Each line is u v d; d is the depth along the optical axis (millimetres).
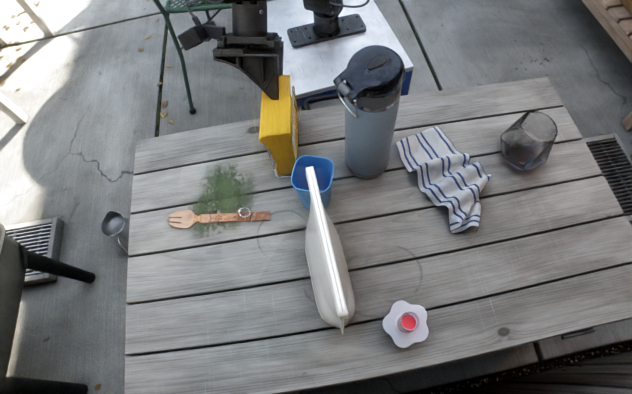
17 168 1459
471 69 1543
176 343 588
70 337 1135
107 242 1282
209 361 573
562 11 1695
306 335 584
